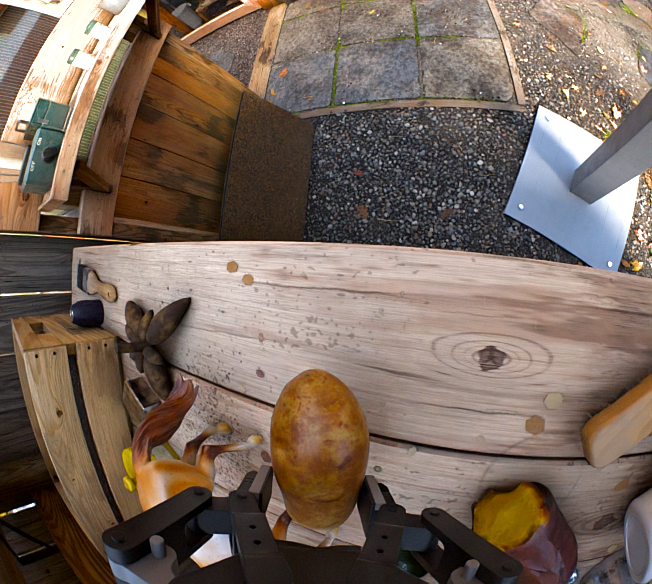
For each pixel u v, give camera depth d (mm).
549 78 691
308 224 1170
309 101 1136
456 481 167
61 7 162
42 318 342
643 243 600
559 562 83
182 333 271
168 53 558
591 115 640
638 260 619
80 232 446
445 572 66
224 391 252
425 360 177
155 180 810
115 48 276
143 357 260
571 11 509
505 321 155
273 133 976
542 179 772
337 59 1073
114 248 337
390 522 89
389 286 185
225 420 252
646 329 107
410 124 974
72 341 270
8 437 292
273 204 1031
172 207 901
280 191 1047
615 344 120
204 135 963
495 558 55
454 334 169
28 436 349
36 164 247
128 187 719
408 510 182
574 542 92
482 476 159
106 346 309
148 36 428
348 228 1099
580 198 712
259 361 230
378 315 188
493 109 828
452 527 80
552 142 735
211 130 989
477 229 905
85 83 259
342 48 1054
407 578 54
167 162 838
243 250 232
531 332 148
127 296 320
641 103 232
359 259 192
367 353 193
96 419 284
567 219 744
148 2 310
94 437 277
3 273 321
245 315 234
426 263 174
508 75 773
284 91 1189
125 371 337
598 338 126
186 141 891
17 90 268
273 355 224
